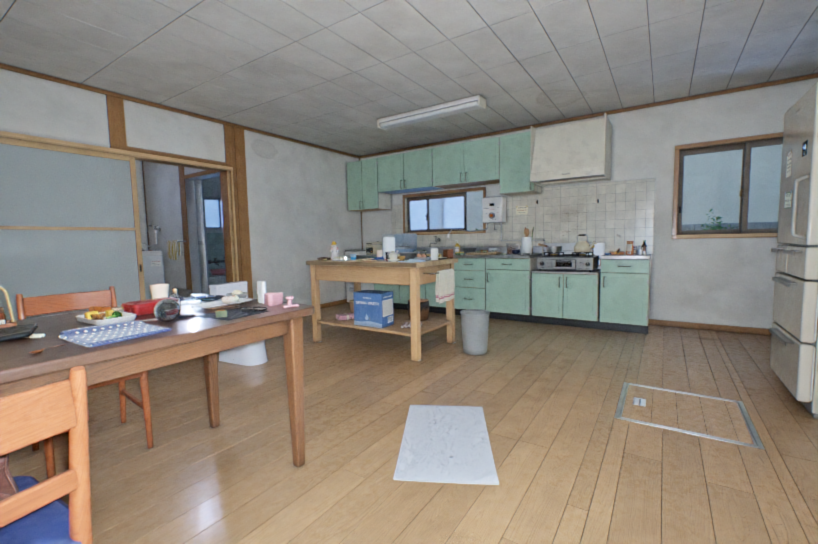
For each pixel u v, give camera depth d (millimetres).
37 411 672
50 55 2961
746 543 1296
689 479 1641
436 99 4055
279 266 5370
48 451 1672
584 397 2499
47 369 993
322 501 1549
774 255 3853
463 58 3147
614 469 1722
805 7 2529
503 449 1903
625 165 4503
